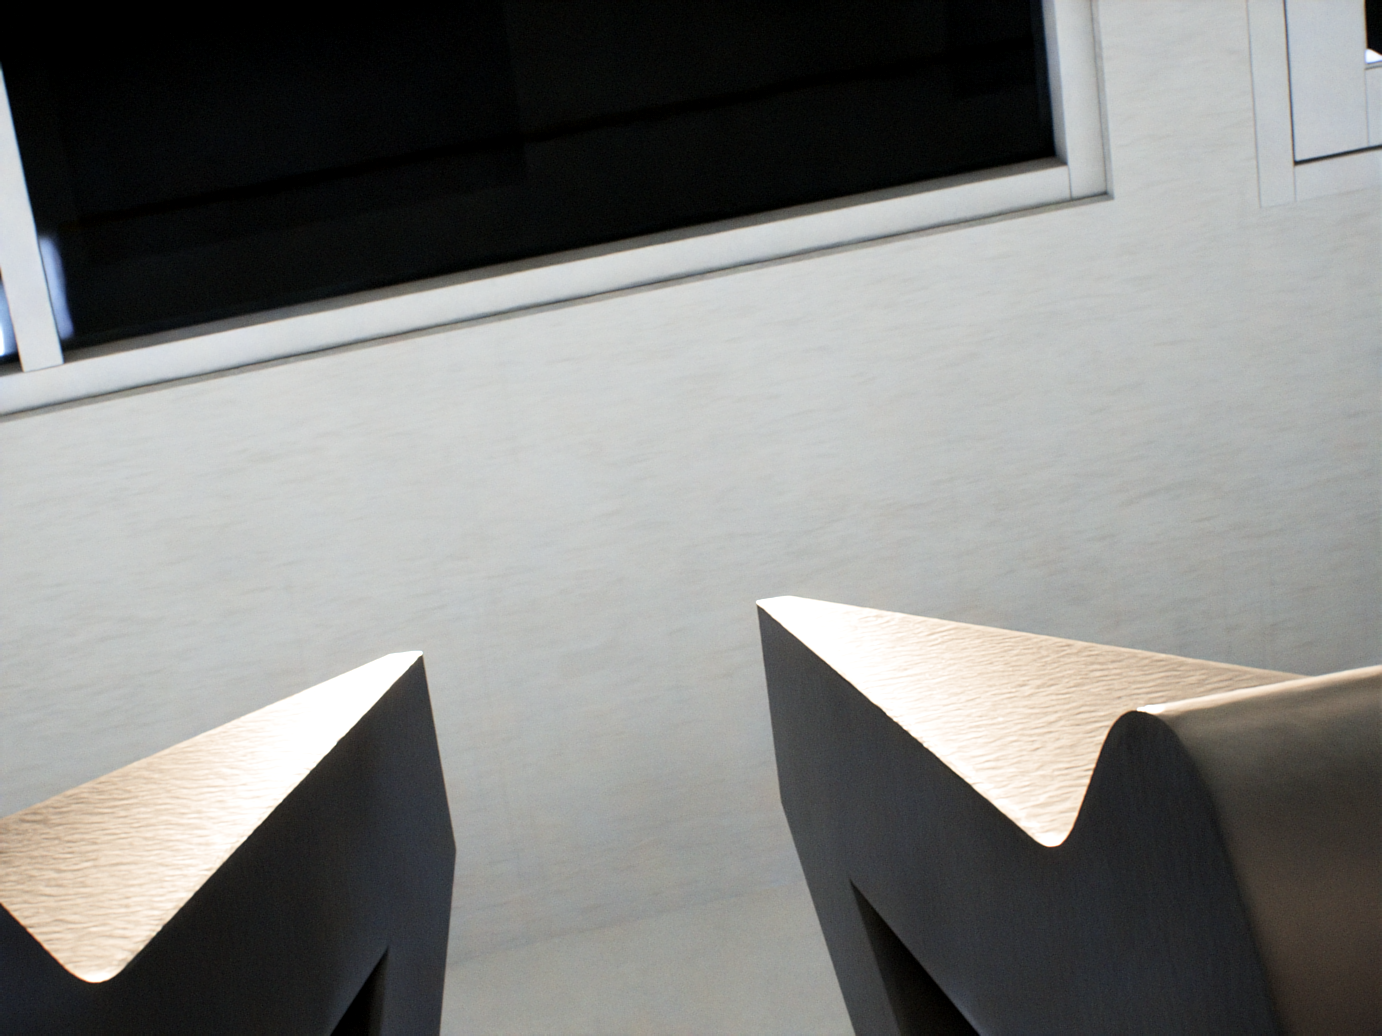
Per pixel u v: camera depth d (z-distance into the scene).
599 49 3.007
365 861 0.121
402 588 3.108
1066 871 0.083
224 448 3.008
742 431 3.132
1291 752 0.068
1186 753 0.069
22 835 0.107
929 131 3.121
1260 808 0.067
